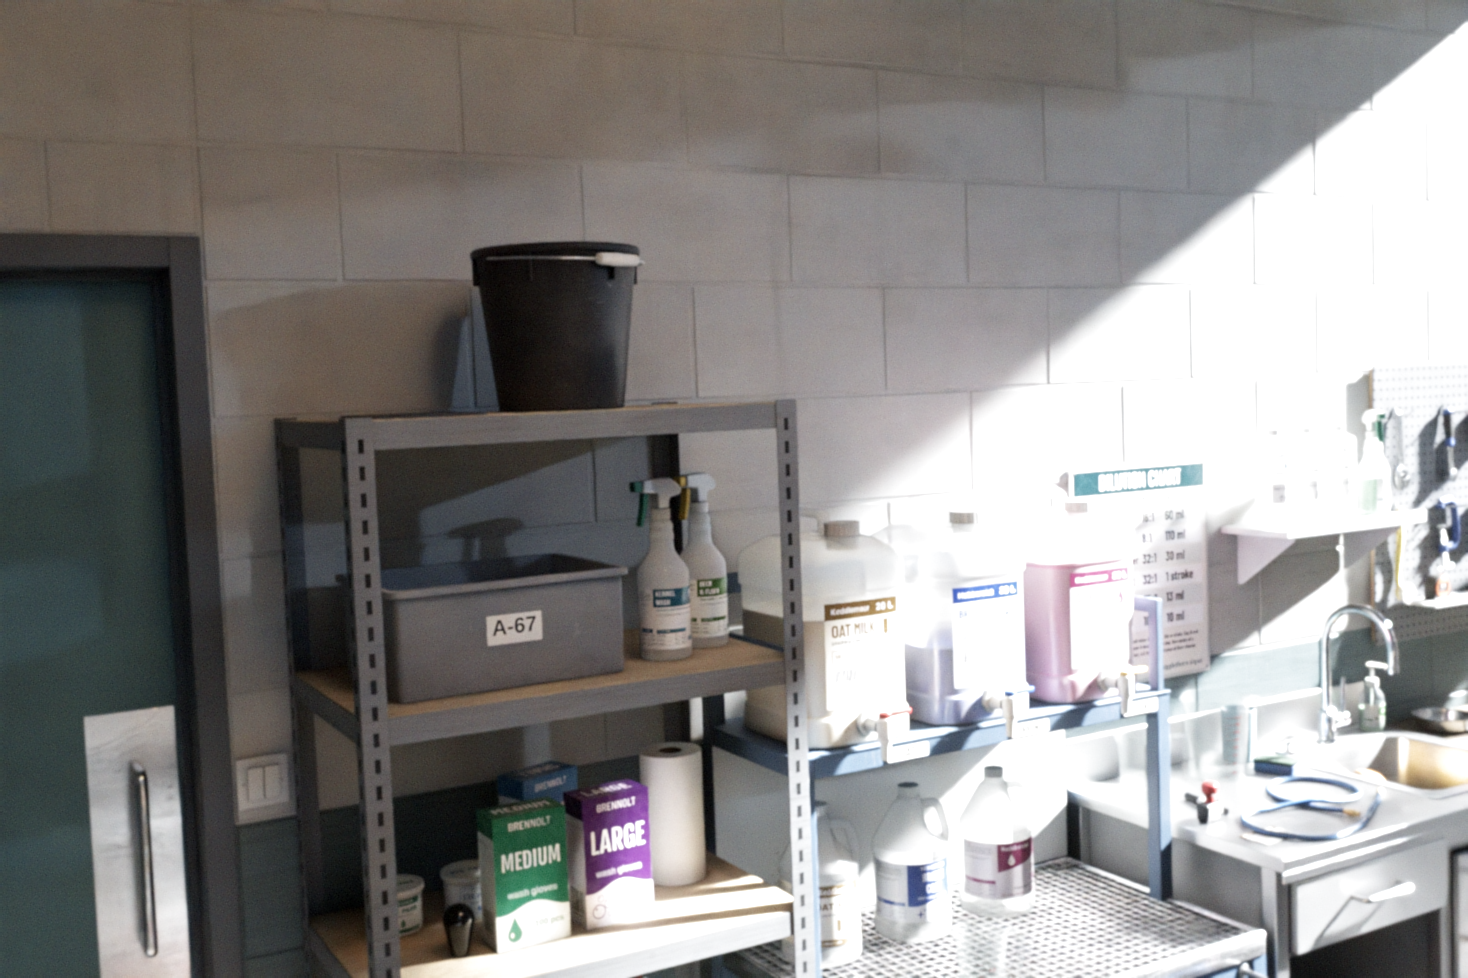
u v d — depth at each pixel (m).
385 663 2.179
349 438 2.016
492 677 2.212
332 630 2.477
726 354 2.839
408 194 2.515
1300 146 3.631
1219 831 2.953
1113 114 3.317
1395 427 3.796
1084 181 3.281
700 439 2.817
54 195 2.241
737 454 2.859
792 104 2.893
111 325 2.381
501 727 2.145
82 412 2.364
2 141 2.203
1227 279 3.519
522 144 2.615
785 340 2.904
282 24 2.401
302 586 2.443
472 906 2.417
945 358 3.104
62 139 2.246
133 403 2.401
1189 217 3.449
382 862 2.061
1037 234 3.218
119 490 2.396
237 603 2.398
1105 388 3.335
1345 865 2.862
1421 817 2.995
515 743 2.650
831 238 2.950
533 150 2.626
